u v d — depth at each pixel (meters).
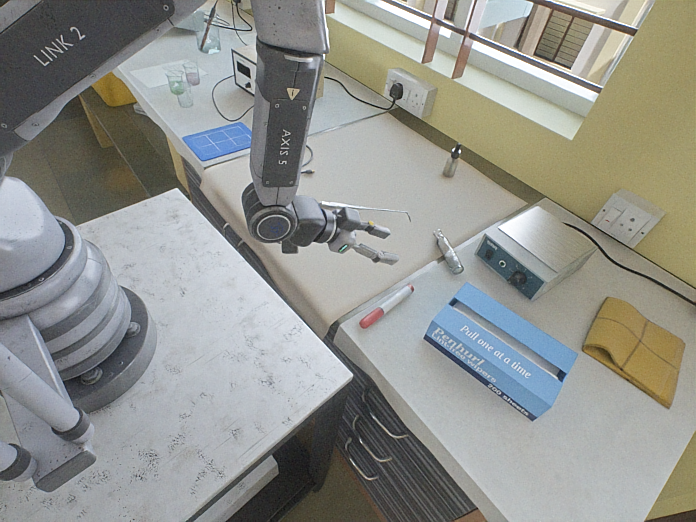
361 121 1.184
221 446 0.509
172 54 1.396
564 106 1.018
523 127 0.977
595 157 0.873
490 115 1.036
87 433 0.322
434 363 0.640
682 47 0.687
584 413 0.604
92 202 1.911
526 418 0.590
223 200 0.890
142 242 0.741
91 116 2.085
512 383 0.574
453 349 0.628
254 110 0.369
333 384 0.581
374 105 1.251
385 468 0.885
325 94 1.287
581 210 0.946
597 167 0.878
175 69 1.309
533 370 0.580
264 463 0.962
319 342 0.628
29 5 0.246
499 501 0.510
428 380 0.619
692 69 0.689
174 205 0.821
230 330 0.628
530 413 0.581
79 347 0.461
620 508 0.517
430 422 0.573
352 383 0.830
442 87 1.120
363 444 0.839
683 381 0.660
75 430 0.304
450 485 0.656
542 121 0.951
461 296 0.666
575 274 0.813
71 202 1.898
